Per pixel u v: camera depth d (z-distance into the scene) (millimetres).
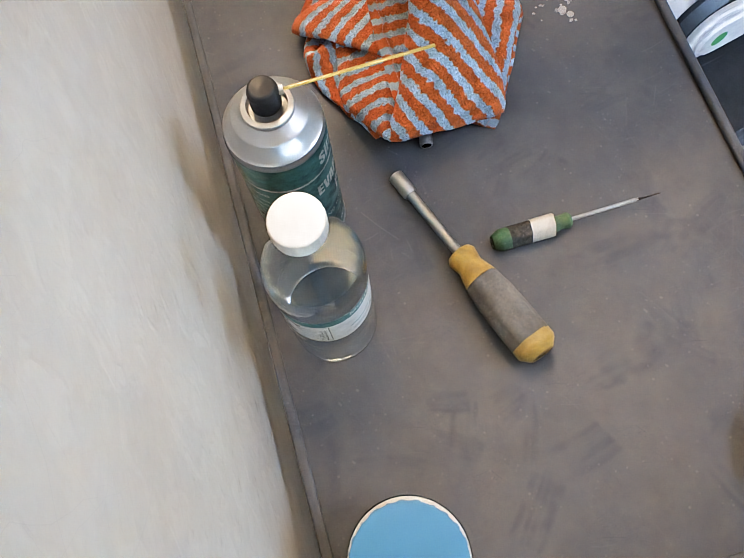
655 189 565
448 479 506
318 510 498
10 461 159
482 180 576
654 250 550
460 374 528
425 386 527
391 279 554
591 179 571
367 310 468
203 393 355
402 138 545
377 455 514
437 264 556
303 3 638
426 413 521
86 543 184
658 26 611
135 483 230
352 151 590
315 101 436
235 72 620
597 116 588
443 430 516
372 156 588
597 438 509
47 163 235
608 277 545
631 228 556
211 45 630
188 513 275
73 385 204
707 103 583
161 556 234
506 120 591
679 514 490
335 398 528
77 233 244
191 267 415
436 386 527
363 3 584
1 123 207
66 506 179
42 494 169
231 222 649
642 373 521
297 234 347
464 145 586
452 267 540
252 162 427
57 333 204
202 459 318
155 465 254
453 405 522
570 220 546
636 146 577
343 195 578
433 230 565
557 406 517
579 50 608
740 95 1243
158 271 337
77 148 270
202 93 715
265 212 506
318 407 526
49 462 177
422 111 536
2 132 206
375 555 394
